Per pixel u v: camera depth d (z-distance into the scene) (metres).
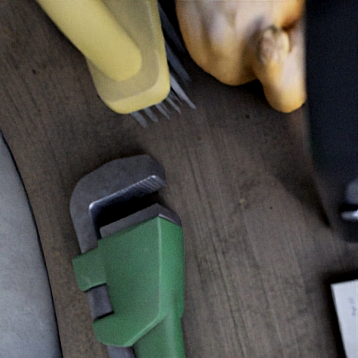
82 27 0.181
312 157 0.094
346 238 0.180
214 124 0.227
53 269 0.266
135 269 0.206
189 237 0.229
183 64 0.236
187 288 0.227
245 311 0.213
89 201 0.228
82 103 0.262
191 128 0.233
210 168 0.227
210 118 0.228
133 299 0.205
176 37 0.228
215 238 0.223
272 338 0.206
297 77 0.186
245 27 0.184
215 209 0.224
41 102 0.272
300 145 0.207
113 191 0.222
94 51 0.189
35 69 0.273
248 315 0.212
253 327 0.211
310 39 0.071
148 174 0.214
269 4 0.183
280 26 0.189
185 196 0.232
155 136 0.242
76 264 0.220
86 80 0.261
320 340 0.197
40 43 0.270
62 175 0.267
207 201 0.226
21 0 0.272
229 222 0.220
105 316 0.212
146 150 0.244
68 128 0.266
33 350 0.255
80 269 0.219
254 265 0.213
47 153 0.271
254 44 0.185
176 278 0.217
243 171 0.219
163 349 0.203
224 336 0.217
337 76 0.072
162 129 0.240
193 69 0.234
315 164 0.095
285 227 0.207
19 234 0.274
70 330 0.257
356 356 0.179
